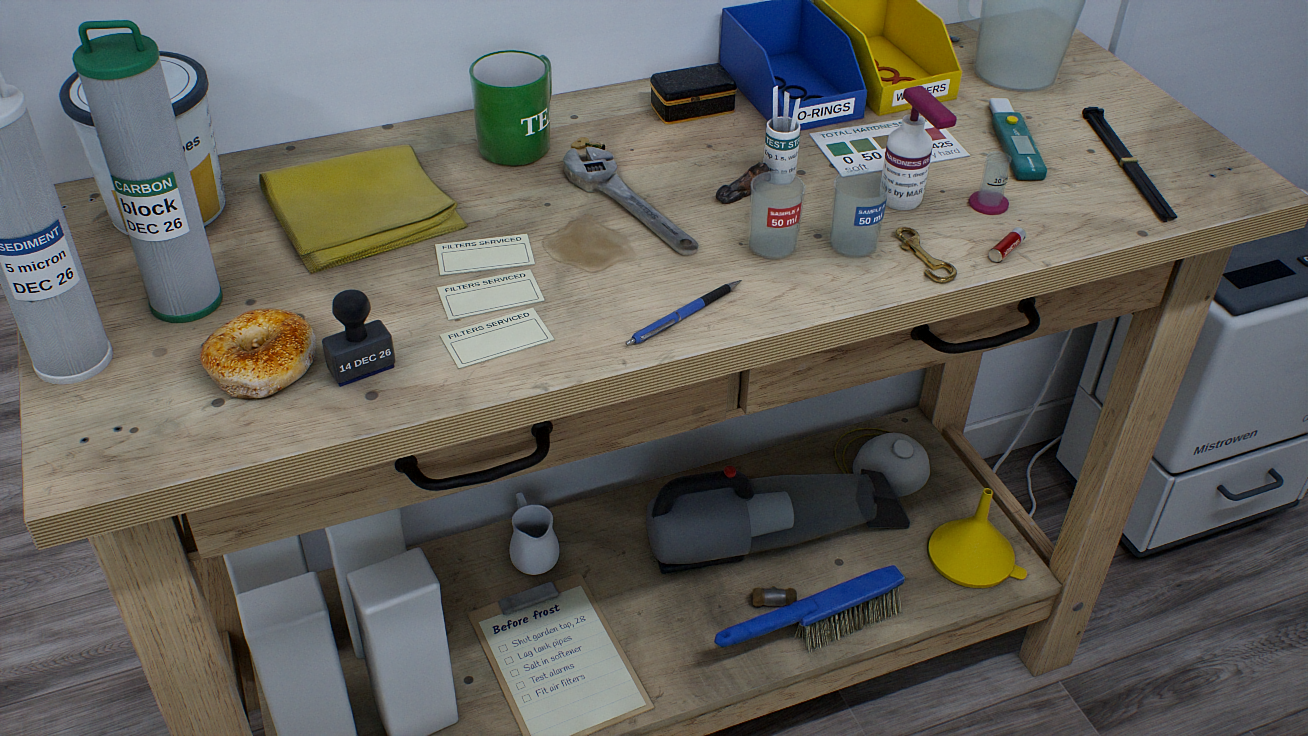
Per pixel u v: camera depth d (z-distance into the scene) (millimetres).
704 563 1769
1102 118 1422
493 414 1074
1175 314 1445
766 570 1775
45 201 983
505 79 1355
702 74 1421
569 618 1703
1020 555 1802
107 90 989
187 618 1166
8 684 1861
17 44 1210
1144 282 1387
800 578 1765
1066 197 1314
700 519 1714
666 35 1469
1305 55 1900
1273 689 1886
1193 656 1929
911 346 1308
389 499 1168
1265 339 1761
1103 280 1358
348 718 1506
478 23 1372
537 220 1269
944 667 1907
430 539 1852
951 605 1734
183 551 1115
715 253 1232
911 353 1315
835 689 1716
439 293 1176
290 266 1207
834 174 1341
